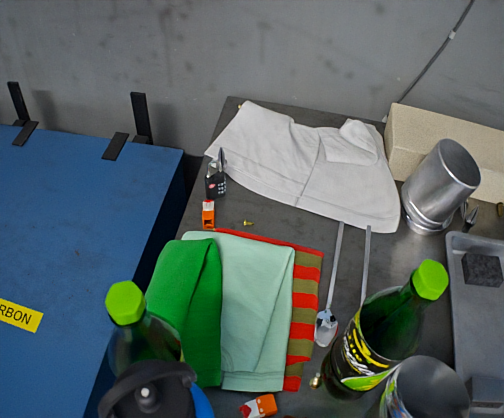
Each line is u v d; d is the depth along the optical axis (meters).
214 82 0.815
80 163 0.752
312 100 0.798
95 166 0.748
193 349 0.485
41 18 0.770
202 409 0.268
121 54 0.806
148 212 0.685
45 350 0.530
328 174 0.683
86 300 0.582
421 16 0.633
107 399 0.206
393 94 0.749
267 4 0.681
